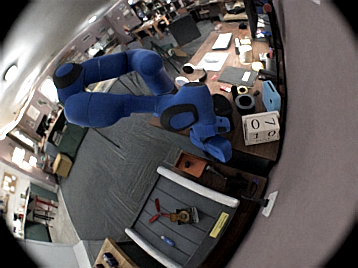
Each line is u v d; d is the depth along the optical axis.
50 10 0.778
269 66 0.601
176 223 0.424
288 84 0.486
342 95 0.059
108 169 1.858
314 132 0.132
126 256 0.350
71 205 1.861
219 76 0.777
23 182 1.525
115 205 1.478
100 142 2.312
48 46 1.917
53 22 1.172
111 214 1.425
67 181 2.319
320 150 0.100
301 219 0.084
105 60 0.417
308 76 0.173
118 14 4.396
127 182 1.591
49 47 2.044
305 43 0.162
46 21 0.931
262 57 0.681
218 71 0.805
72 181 2.206
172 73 2.386
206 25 3.253
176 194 0.488
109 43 5.143
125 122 2.232
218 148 0.444
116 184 1.648
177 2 3.167
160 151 1.624
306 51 0.165
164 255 0.355
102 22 4.678
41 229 1.583
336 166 0.058
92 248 0.909
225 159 0.455
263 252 0.128
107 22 4.894
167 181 0.531
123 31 5.484
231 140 0.556
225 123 0.456
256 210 0.498
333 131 0.075
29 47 1.027
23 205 1.350
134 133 1.985
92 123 0.339
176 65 2.491
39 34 1.046
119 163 1.817
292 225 0.097
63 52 3.770
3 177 1.022
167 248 0.374
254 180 0.518
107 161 1.956
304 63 0.193
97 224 1.413
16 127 2.407
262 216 0.305
